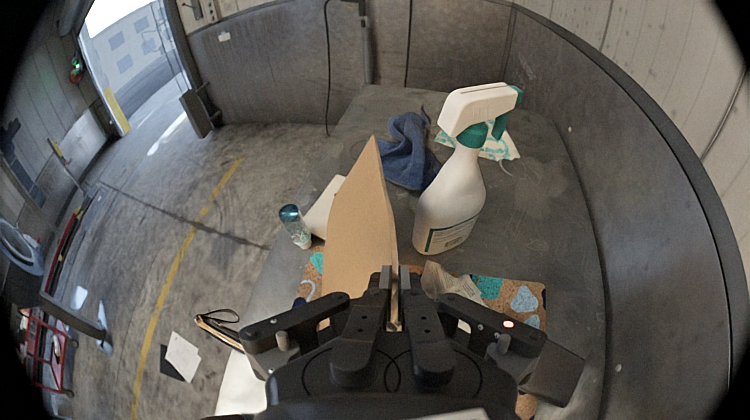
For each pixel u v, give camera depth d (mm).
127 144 2621
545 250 389
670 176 179
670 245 171
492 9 1038
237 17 1305
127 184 1930
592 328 286
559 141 581
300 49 1550
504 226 425
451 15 1157
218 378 917
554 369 241
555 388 222
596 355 253
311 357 74
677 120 145
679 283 133
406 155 519
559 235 405
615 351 232
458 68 1455
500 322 89
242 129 2229
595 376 230
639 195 265
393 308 304
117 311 1019
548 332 301
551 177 496
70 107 1440
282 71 1733
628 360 189
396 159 521
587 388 221
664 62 136
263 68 1722
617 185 338
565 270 361
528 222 427
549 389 224
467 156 255
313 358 73
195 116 1818
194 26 1325
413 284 142
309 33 1431
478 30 1188
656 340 144
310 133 2076
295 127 2151
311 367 69
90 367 573
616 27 239
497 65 1345
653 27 125
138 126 2985
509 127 609
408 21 1261
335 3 1219
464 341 106
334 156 546
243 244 1437
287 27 1396
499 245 402
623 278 280
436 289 358
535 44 751
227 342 197
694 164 118
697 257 105
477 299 342
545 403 229
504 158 532
